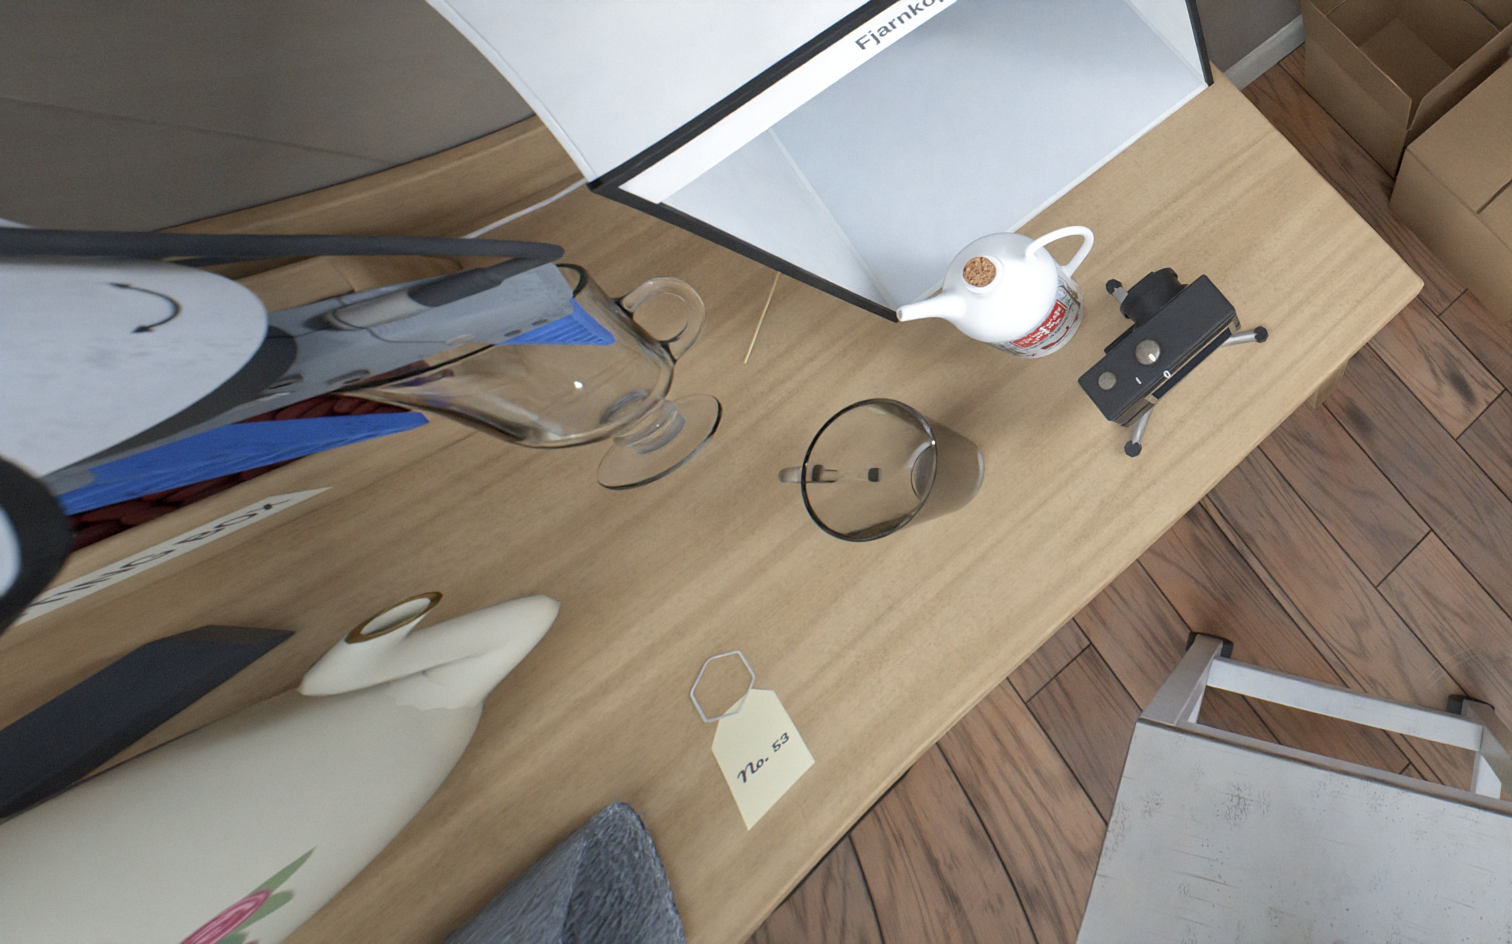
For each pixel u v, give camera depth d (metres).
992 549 0.617
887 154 0.730
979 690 0.581
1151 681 1.235
